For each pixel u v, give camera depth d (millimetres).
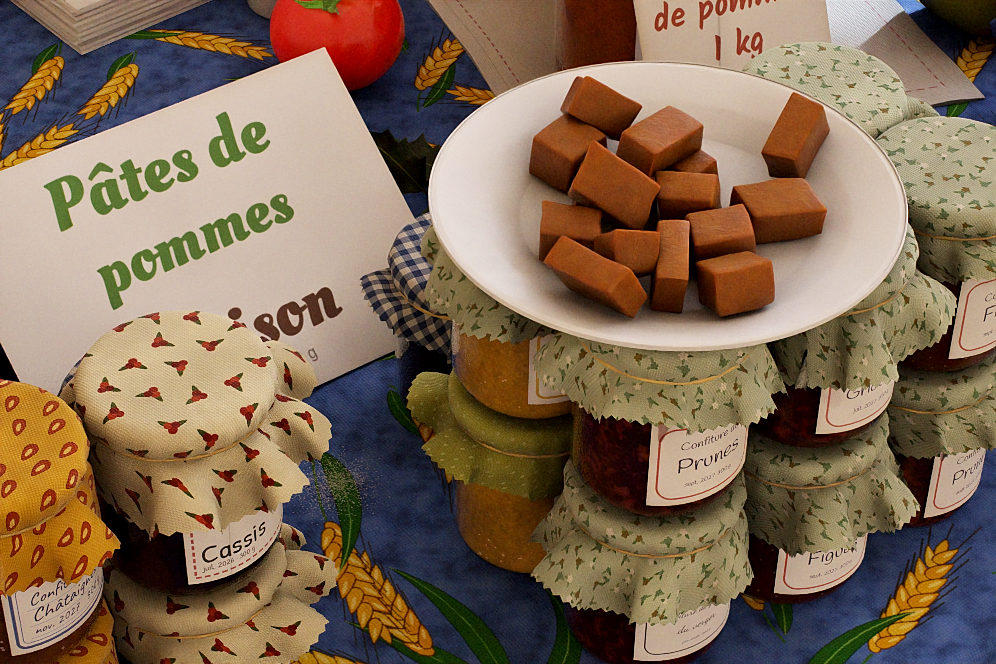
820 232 862
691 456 845
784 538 913
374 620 950
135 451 785
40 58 1271
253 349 814
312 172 1090
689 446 841
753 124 911
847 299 817
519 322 863
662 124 874
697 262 825
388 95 1246
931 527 995
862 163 884
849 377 847
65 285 1027
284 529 892
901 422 944
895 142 915
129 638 850
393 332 989
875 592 965
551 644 941
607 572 881
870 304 849
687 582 880
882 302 856
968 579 971
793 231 857
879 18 1308
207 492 782
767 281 817
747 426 824
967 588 967
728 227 839
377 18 1209
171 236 1053
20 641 790
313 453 817
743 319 815
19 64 1266
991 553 983
